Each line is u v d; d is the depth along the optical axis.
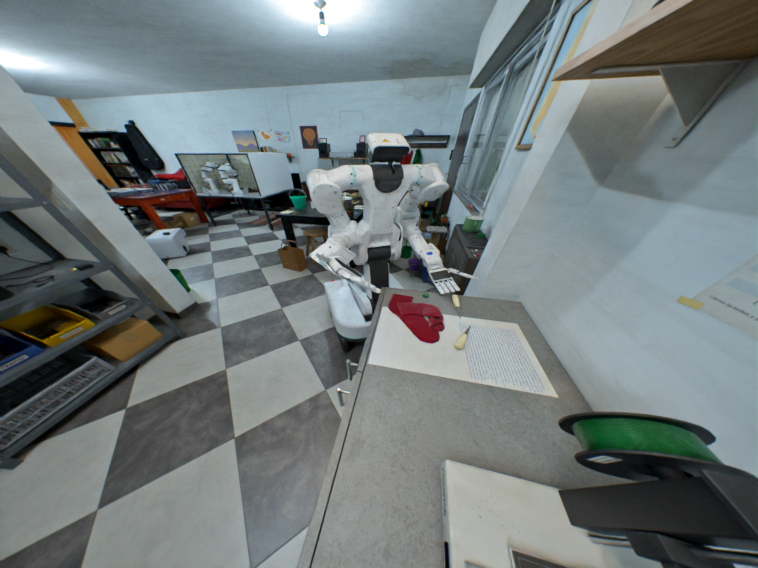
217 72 2.879
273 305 1.792
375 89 3.268
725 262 0.326
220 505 0.773
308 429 0.986
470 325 0.727
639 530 0.229
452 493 0.334
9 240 0.969
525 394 0.522
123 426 0.997
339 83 3.306
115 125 4.485
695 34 0.266
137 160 4.766
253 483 0.824
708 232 0.350
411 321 0.738
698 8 0.219
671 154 0.420
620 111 0.474
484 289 0.879
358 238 0.923
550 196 0.610
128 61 2.535
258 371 1.249
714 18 0.235
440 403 0.503
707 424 0.318
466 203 1.942
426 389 0.533
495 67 1.635
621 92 0.455
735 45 0.293
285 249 2.325
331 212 0.840
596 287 0.534
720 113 0.359
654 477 0.251
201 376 1.221
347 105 3.468
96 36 1.996
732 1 0.209
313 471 0.855
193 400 1.102
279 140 4.030
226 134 4.153
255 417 1.031
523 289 0.840
